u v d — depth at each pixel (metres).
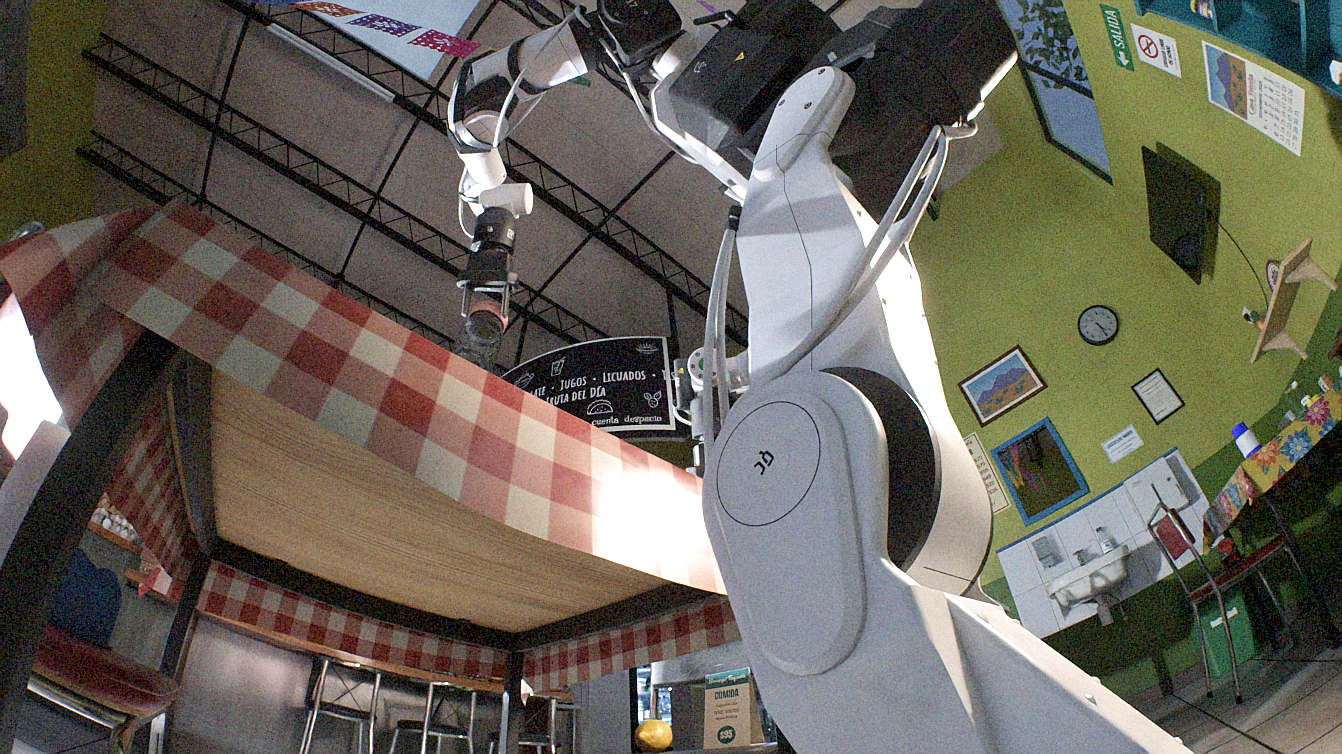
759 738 0.769
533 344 5.105
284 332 0.255
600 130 3.428
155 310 0.191
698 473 0.810
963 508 0.209
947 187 3.723
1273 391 1.135
